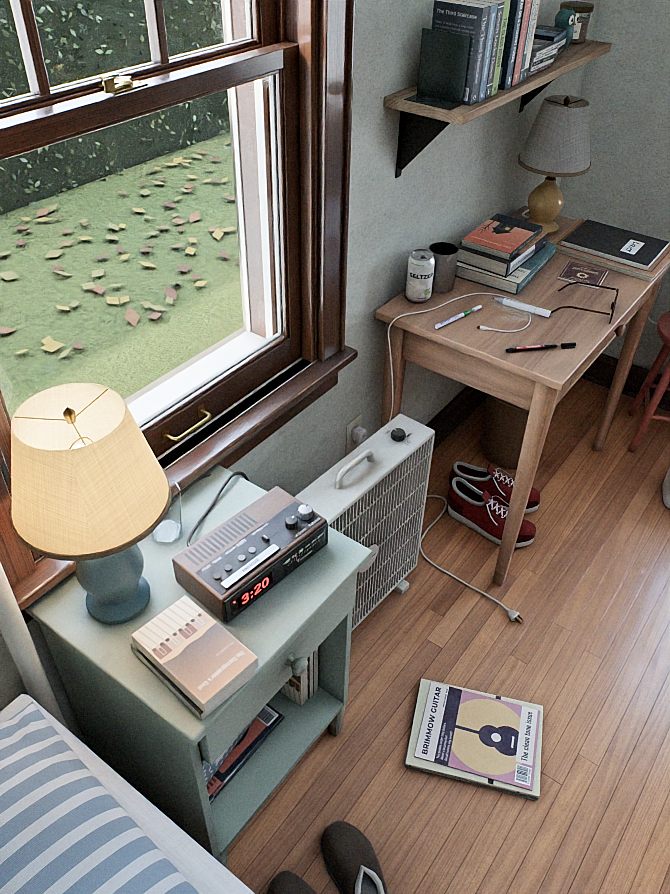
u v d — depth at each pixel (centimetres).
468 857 159.7
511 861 159.3
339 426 200.9
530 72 169.9
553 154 202.2
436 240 203.0
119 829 95.9
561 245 212.5
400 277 194.7
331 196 152.3
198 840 142.8
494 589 214.9
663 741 180.9
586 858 160.2
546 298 192.2
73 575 131.4
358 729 181.3
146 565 133.5
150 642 116.2
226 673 112.4
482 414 277.1
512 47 156.6
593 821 166.1
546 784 172.1
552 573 220.0
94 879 89.5
